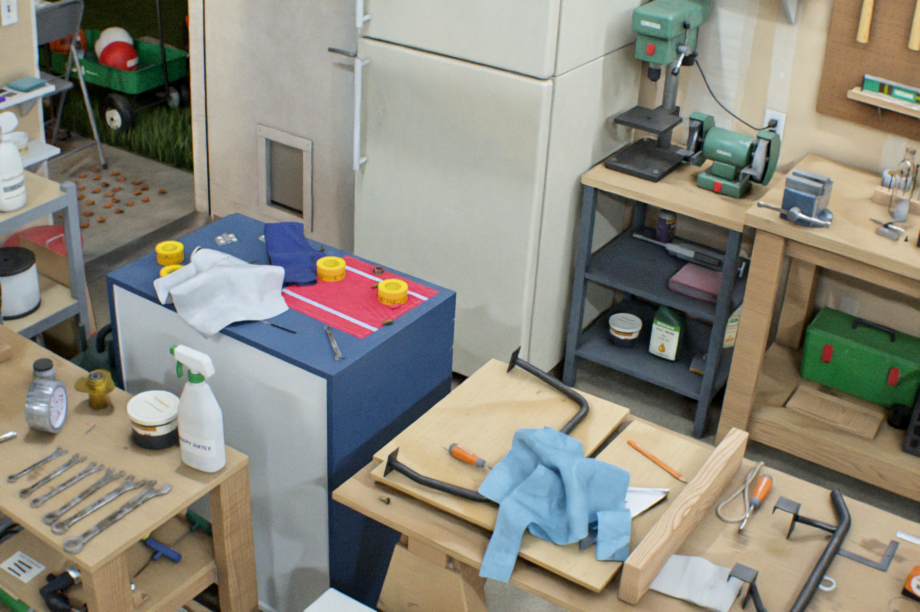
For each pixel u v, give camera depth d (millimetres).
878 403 3614
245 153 4747
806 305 3824
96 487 2221
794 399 3588
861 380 3615
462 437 2412
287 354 2396
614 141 3884
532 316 3769
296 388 2435
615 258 3916
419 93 3590
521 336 3741
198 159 5018
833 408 3551
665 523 2101
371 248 3958
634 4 3685
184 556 2433
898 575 2114
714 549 2175
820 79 3590
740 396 3523
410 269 3895
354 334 2481
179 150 5645
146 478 2268
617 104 3811
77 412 2450
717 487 2282
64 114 5953
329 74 4308
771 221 3196
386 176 3796
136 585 2339
